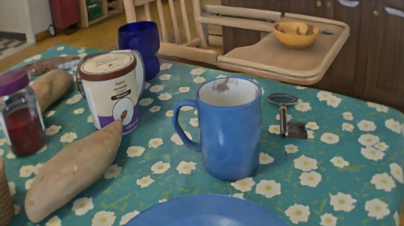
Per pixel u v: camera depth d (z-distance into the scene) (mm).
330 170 414
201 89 416
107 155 423
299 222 347
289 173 418
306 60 758
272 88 612
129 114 513
